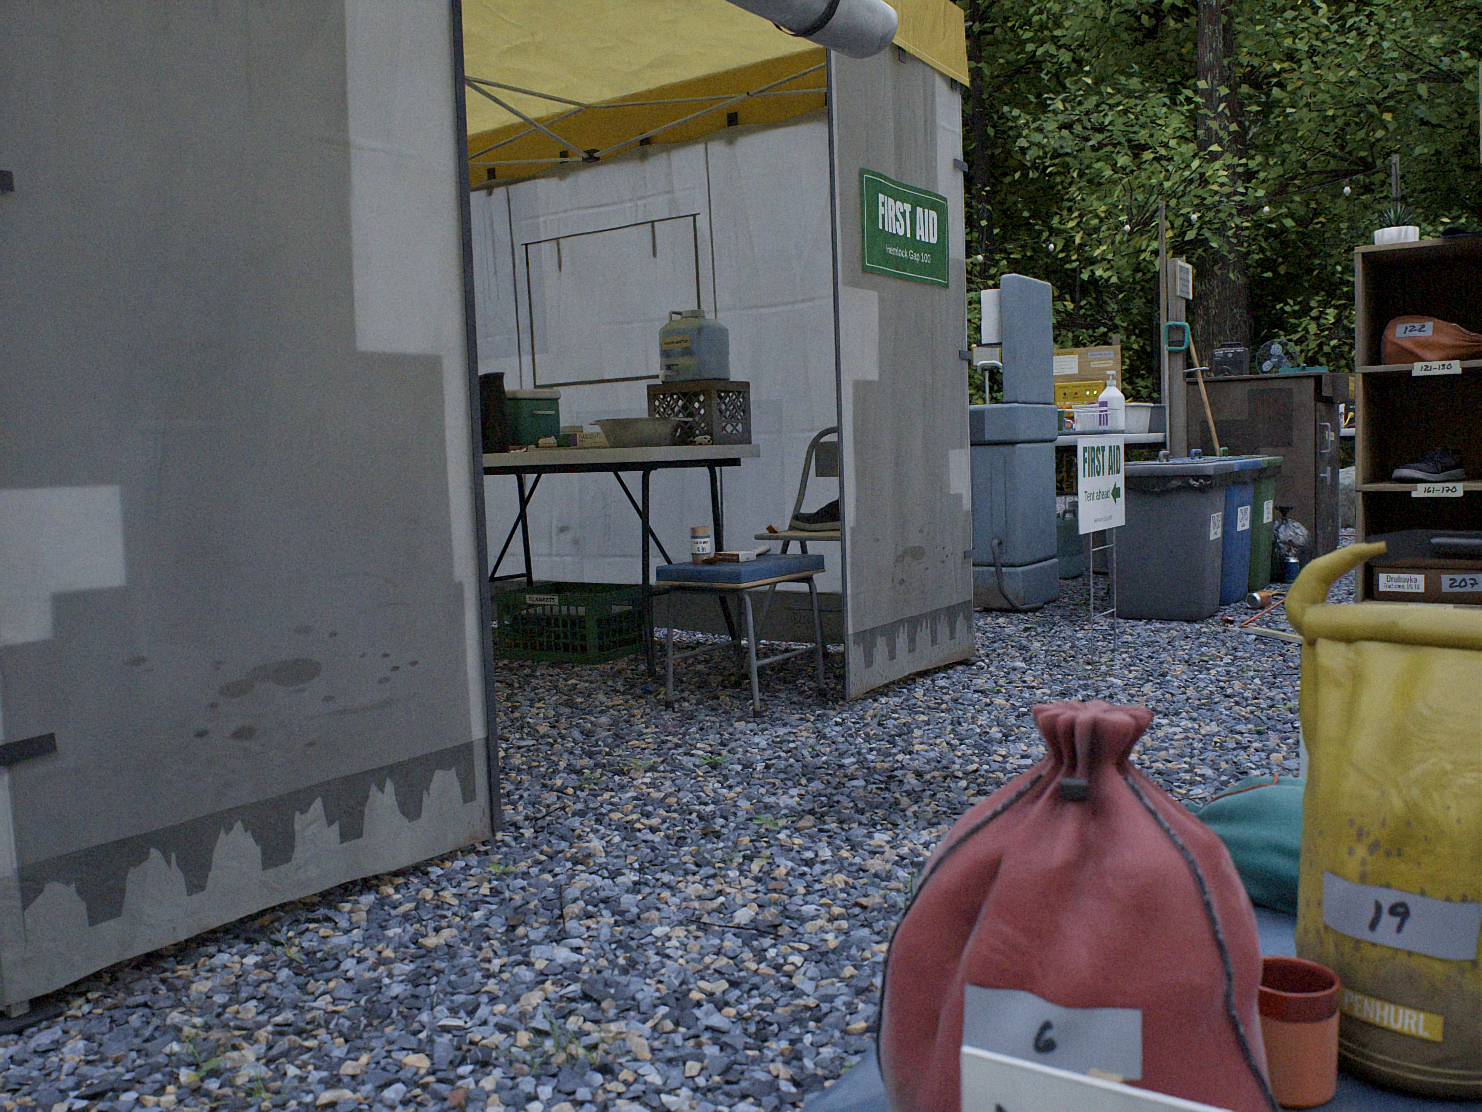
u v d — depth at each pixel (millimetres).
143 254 1689
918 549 3685
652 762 2882
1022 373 5152
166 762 1730
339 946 1834
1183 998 837
